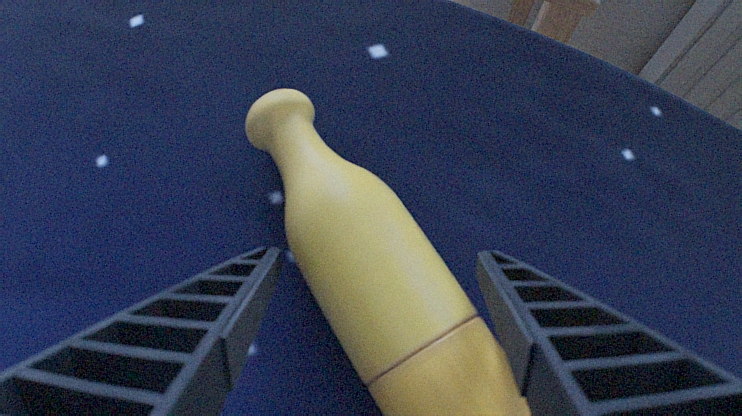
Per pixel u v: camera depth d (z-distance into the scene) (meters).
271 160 0.152
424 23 0.176
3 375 0.055
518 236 0.146
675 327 0.135
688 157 0.160
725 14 0.488
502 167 0.154
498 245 0.144
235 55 0.168
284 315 0.134
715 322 0.136
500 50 0.173
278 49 0.169
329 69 0.166
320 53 0.169
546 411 0.067
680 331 0.135
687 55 0.579
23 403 0.057
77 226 0.141
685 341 0.134
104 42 0.170
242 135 0.155
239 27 0.173
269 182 0.149
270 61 0.167
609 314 0.083
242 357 0.085
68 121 0.156
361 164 0.153
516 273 0.109
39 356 0.062
